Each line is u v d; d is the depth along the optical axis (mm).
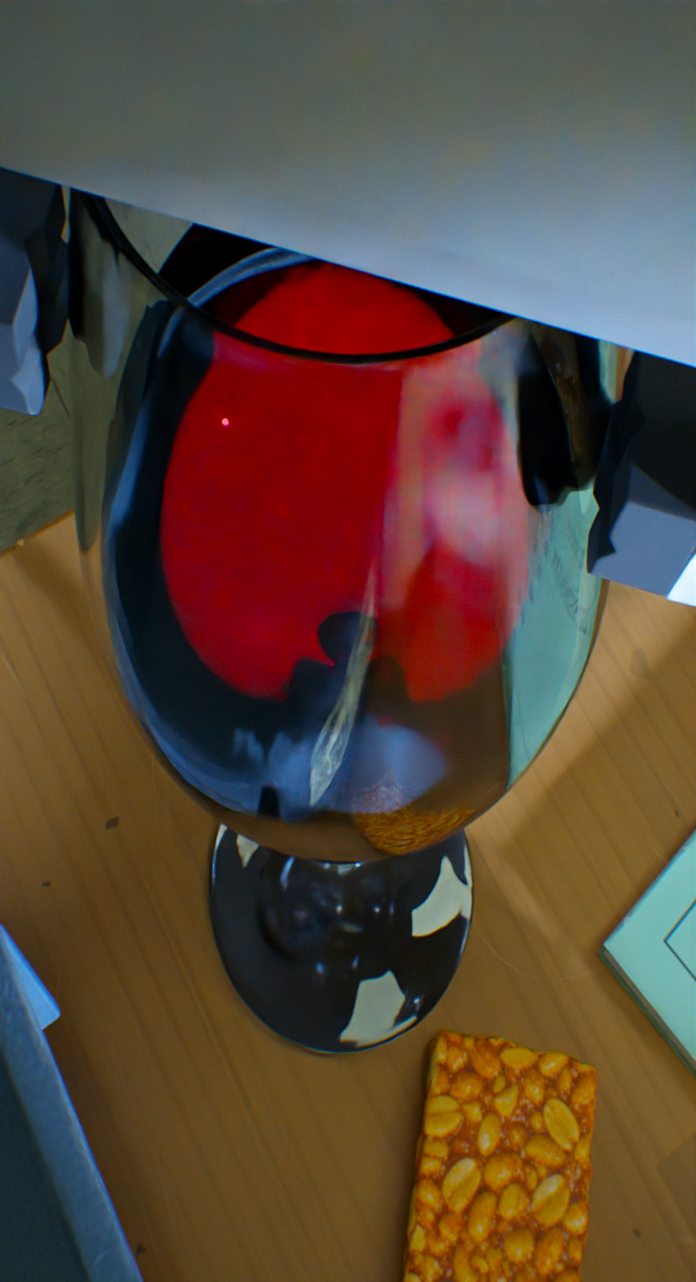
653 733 362
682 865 339
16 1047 228
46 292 145
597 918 341
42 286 142
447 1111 308
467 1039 314
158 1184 314
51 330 149
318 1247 310
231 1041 328
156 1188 314
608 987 334
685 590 143
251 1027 329
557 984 335
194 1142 318
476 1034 329
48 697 362
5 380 140
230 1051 327
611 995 334
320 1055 327
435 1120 307
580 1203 301
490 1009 332
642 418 136
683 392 137
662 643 372
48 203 137
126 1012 330
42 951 335
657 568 140
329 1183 315
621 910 342
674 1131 321
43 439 1415
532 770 357
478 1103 308
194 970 334
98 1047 326
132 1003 331
